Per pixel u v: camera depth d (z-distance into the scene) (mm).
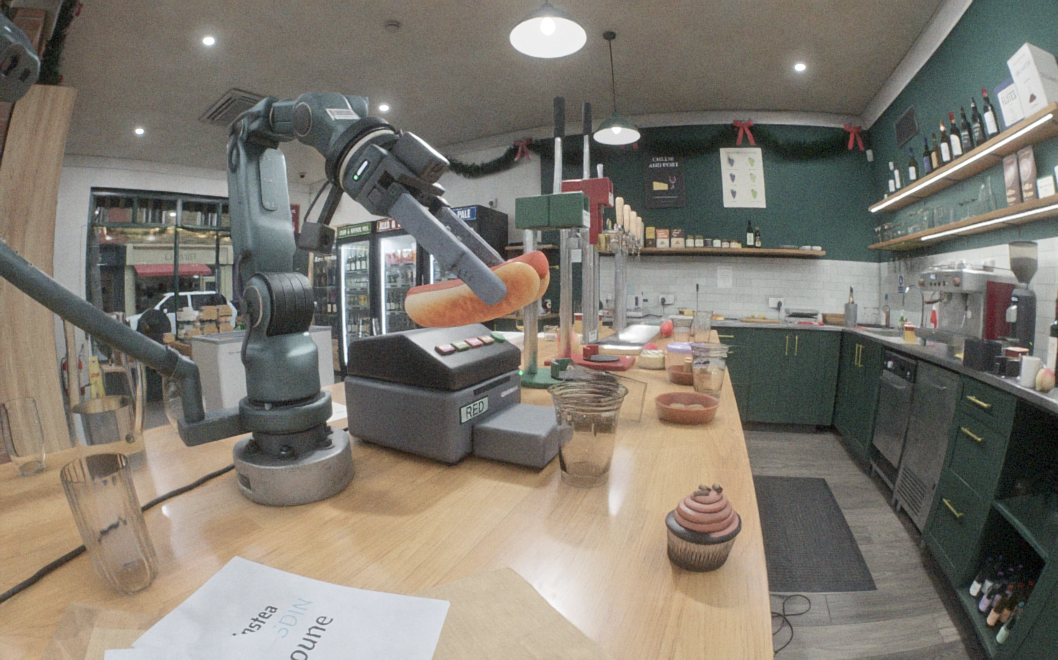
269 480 355
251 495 359
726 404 736
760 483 2176
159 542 247
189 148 3466
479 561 305
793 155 3188
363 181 271
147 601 173
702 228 3684
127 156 3072
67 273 2646
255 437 389
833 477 2084
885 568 1129
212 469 416
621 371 1088
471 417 511
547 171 4313
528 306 971
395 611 233
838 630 915
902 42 1455
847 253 3062
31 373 854
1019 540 553
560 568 295
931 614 747
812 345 2816
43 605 101
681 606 236
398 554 308
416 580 275
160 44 1577
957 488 919
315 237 310
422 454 503
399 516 371
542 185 4354
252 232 379
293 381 389
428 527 355
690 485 425
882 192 2692
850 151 2904
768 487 2109
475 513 385
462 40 2446
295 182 5666
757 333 3014
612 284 4123
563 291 1203
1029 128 552
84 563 172
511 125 4148
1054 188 517
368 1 1864
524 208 937
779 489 2060
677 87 3037
